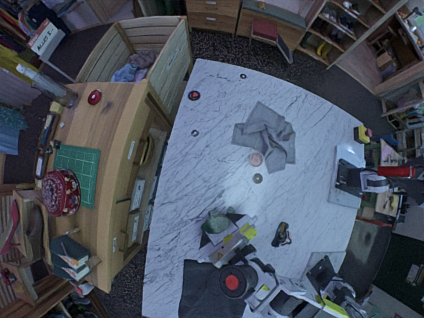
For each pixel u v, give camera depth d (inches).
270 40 36.04
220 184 17.67
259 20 34.50
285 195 17.65
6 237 8.15
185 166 17.73
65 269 12.04
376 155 31.55
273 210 17.57
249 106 18.07
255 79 18.25
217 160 17.77
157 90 22.08
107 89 16.31
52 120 15.12
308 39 44.38
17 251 34.58
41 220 12.63
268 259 17.30
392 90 37.15
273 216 17.54
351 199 16.94
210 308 16.72
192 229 17.44
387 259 42.04
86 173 15.72
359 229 46.71
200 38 49.67
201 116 17.98
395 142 28.43
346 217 17.54
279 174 17.75
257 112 17.99
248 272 7.97
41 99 48.68
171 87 27.28
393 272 33.81
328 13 23.75
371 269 45.54
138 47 28.44
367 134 15.26
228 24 41.67
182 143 17.83
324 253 16.63
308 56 48.65
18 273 16.82
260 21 34.47
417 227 28.90
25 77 20.85
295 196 17.65
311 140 17.96
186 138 17.86
